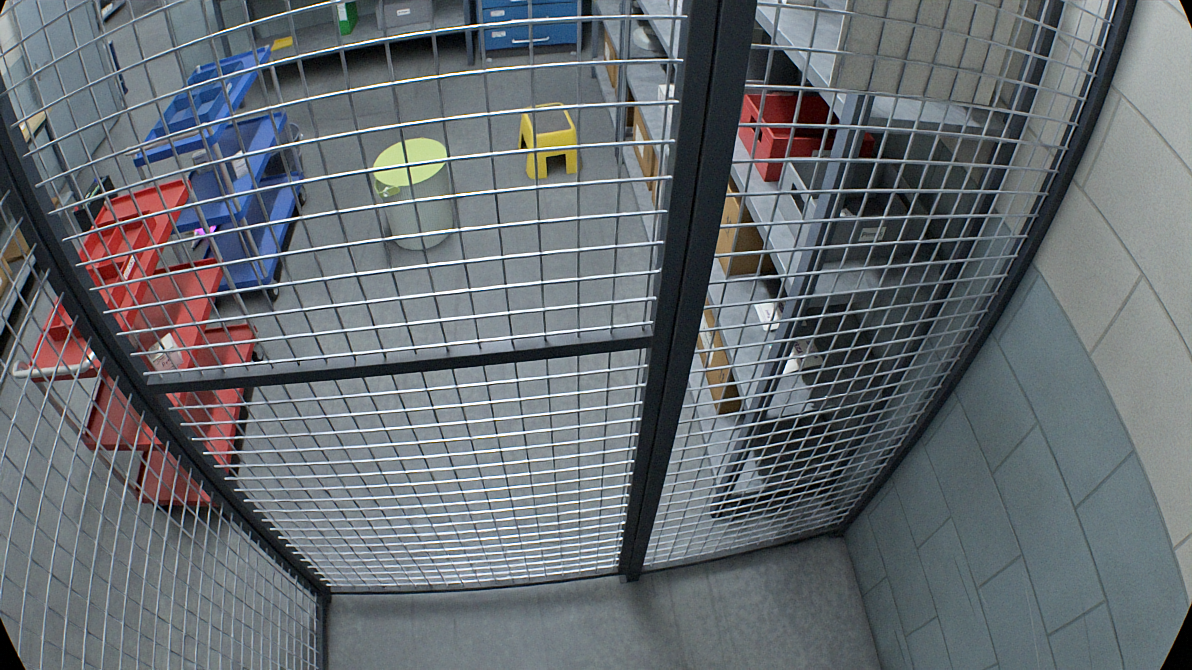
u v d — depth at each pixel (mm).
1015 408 999
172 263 2610
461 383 2204
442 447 2029
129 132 3631
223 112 1929
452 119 614
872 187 1346
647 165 2685
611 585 1734
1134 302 652
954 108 919
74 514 1652
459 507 1888
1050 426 886
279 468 1929
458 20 3675
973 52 622
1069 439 827
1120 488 673
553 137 2880
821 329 1658
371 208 677
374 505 1871
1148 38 508
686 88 619
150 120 3714
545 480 1964
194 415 1869
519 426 2095
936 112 896
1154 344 605
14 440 1804
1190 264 510
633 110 3003
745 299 1726
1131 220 641
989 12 576
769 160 715
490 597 1696
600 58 3605
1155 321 601
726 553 1734
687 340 921
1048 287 884
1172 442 552
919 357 1372
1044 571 862
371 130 604
